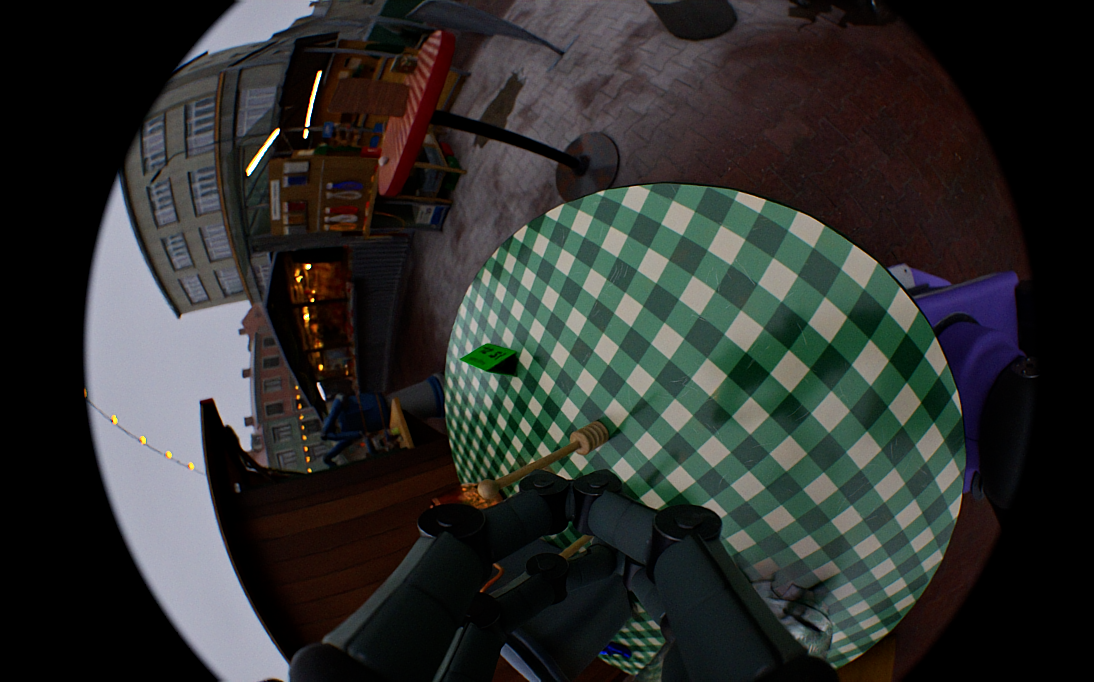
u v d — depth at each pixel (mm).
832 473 96
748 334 131
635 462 199
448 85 2213
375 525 1026
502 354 286
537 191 1694
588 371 220
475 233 2329
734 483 143
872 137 352
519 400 295
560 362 241
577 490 78
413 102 538
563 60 1291
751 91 660
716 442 151
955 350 66
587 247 202
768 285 119
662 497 184
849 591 65
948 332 84
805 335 108
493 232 2118
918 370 57
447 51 437
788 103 569
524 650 125
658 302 169
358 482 1094
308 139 2752
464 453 450
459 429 444
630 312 185
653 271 168
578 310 218
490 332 318
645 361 182
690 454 165
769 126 678
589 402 224
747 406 136
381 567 912
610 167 1256
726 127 813
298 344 3705
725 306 139
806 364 109
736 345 137
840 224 605
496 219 2070
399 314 4818
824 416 102
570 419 243
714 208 131
